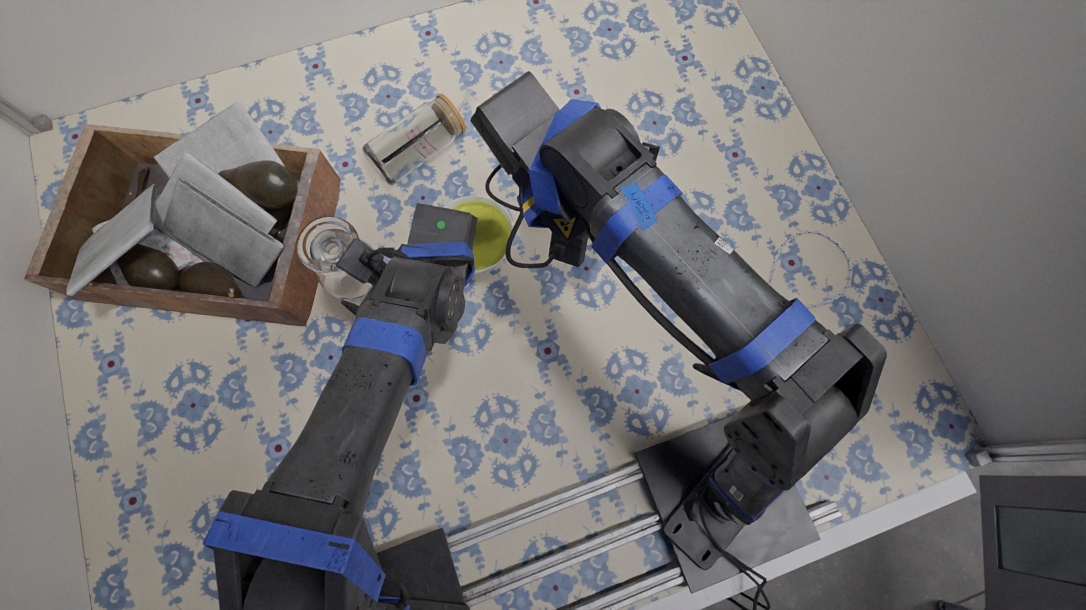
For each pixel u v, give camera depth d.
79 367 0.838
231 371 0.838
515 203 0.918
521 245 0.897
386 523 0.781
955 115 0.692
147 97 0.968
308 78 0.981
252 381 0.834
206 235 0.794
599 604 0.736
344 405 0.413
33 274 0.773
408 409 0.824
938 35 0.678
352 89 0.976
